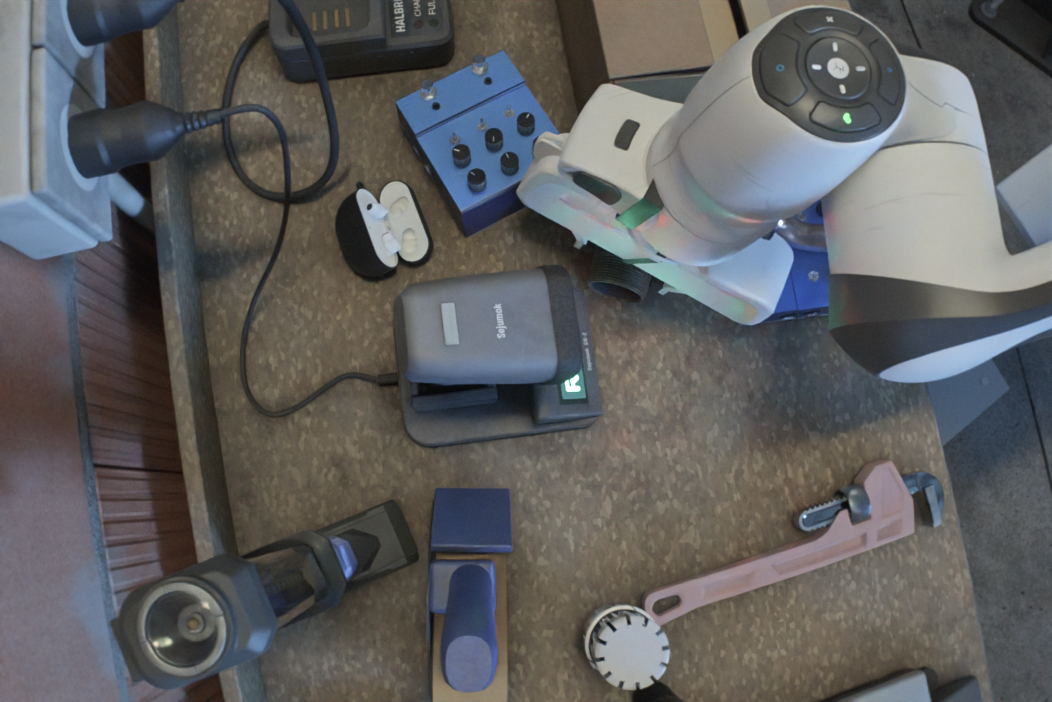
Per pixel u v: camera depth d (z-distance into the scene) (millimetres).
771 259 544
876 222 392
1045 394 1575
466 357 461
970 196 380
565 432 640
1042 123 1704
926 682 575
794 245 620
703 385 654
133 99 673
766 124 349
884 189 391
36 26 381
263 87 681
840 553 615
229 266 649
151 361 625
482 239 666
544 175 535
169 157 612
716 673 610
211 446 595
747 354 661
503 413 624
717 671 610
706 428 647
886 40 349
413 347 455
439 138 639
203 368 613
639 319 661
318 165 670
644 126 477
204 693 573
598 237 583
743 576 611
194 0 694
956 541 642
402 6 657
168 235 589
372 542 580
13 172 364
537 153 540
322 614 601
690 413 649
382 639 600
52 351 451
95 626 431
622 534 627
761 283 539
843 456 650
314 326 644
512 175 626
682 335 661
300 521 614
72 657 396
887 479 624
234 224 656
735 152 372
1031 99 1715
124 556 496
